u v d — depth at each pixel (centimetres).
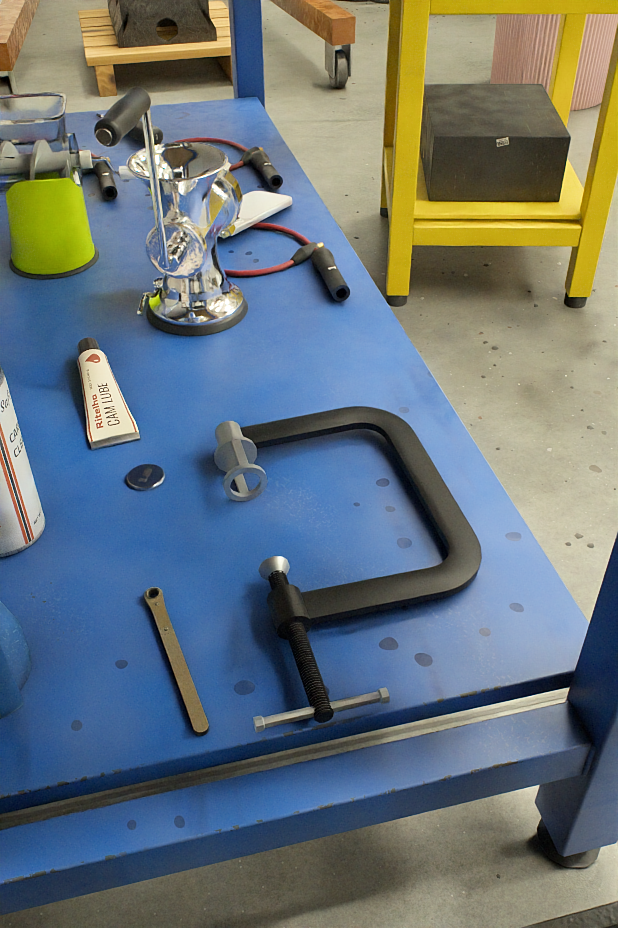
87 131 144.0
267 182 124.2
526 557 68.8
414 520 72.1
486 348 128.9
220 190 95.6
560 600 65.3
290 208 119.8
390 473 76.7
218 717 57.9
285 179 127.6
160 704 58.7
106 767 55.1
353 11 285.7
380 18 278.3
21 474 66.7
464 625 63.6
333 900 68.2
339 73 218.4
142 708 58.5
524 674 60.3
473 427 114.3
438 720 80.5
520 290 142.1
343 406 84.5
